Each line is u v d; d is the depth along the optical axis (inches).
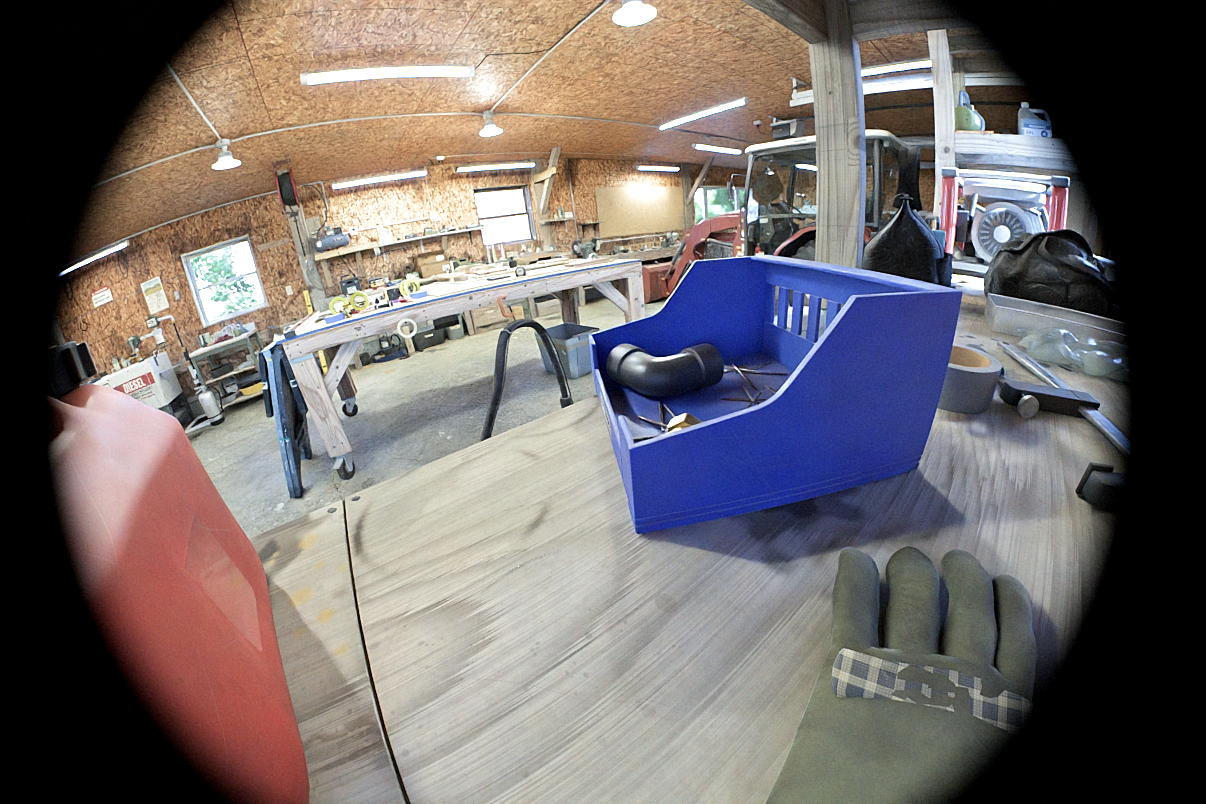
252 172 112.60
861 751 3.61
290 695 5.79
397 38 62.12
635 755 4.92
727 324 18.20
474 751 5.12
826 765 3.62
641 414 14.51
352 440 105.66
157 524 3.89
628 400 15.80
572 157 232.52
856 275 10.32
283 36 46.34
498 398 44.94
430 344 201.32
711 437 8.46
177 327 137.00
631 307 112.76
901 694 4.10
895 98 109.88
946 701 3.70
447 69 76.58
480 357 168.43
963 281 36.45
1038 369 13.09
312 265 169.06
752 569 8.03
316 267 170.64
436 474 13.29
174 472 5.28
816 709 4.54
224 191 119.09
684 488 9.03
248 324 155.51
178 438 6.13
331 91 76.68
